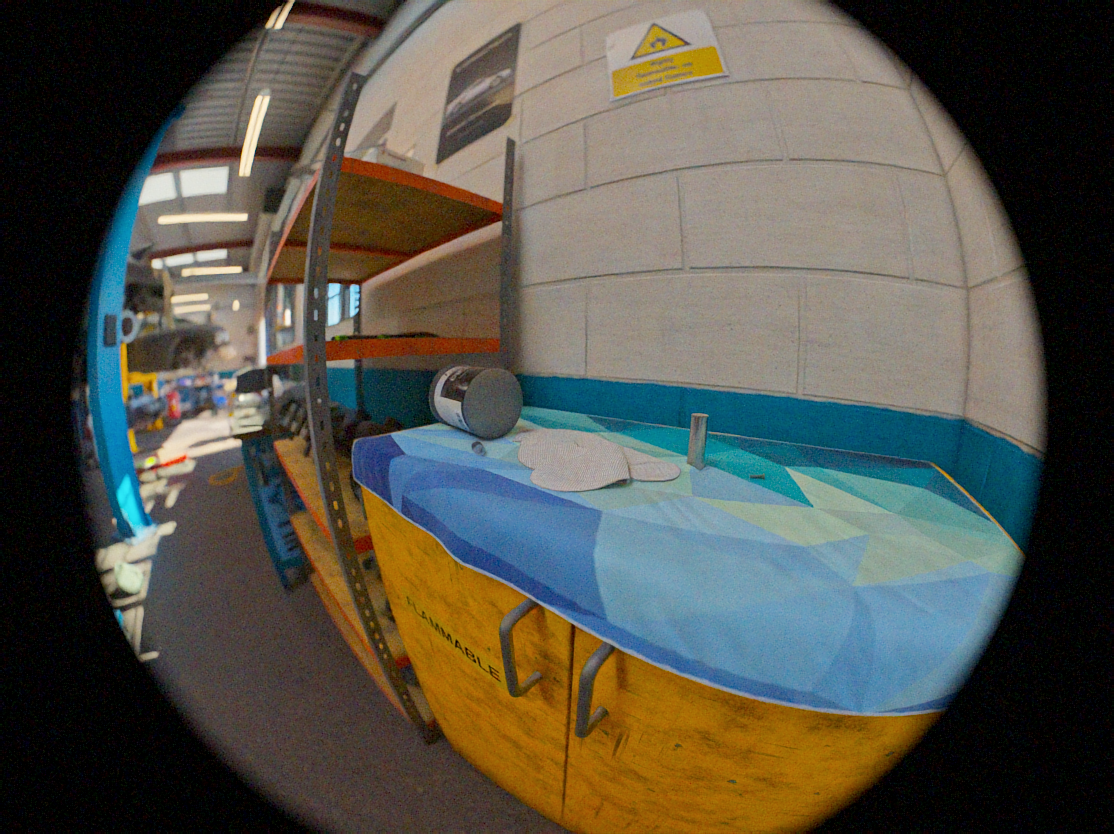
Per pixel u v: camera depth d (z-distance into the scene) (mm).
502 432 536
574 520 271
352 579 544
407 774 536
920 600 105
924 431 349
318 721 619
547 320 808
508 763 441
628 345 692
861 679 100
